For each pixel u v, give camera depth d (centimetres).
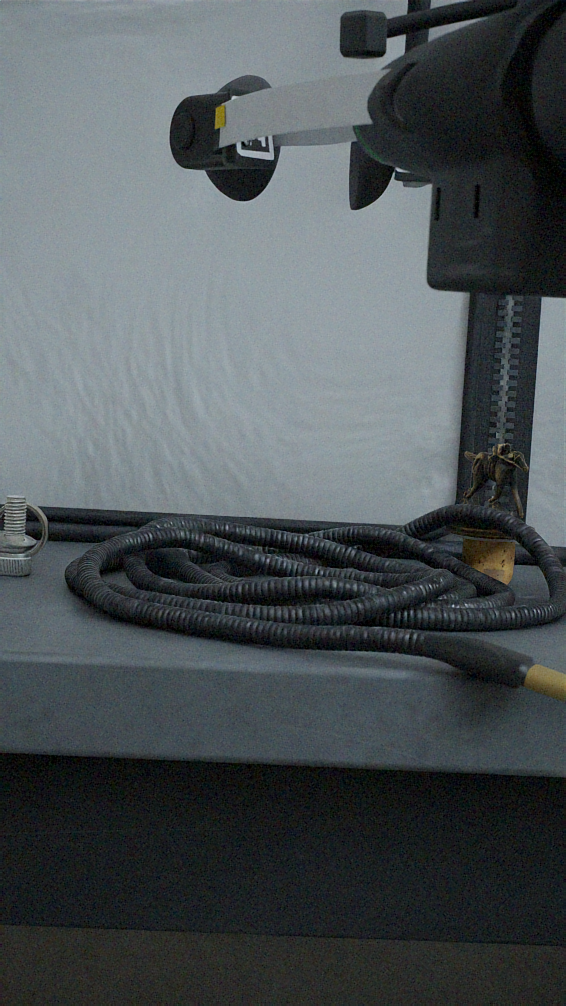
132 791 63.4
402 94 50.2
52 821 63.3
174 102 84.6
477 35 48.3
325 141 62.2
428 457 86.8
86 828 63.4
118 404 85.7
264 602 69.1
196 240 85.3
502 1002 138.2
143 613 65.2
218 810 63.7
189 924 63.9
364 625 67.9
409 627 67.8
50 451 85.7
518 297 86.2
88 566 69.2
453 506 79.5
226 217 85.2
